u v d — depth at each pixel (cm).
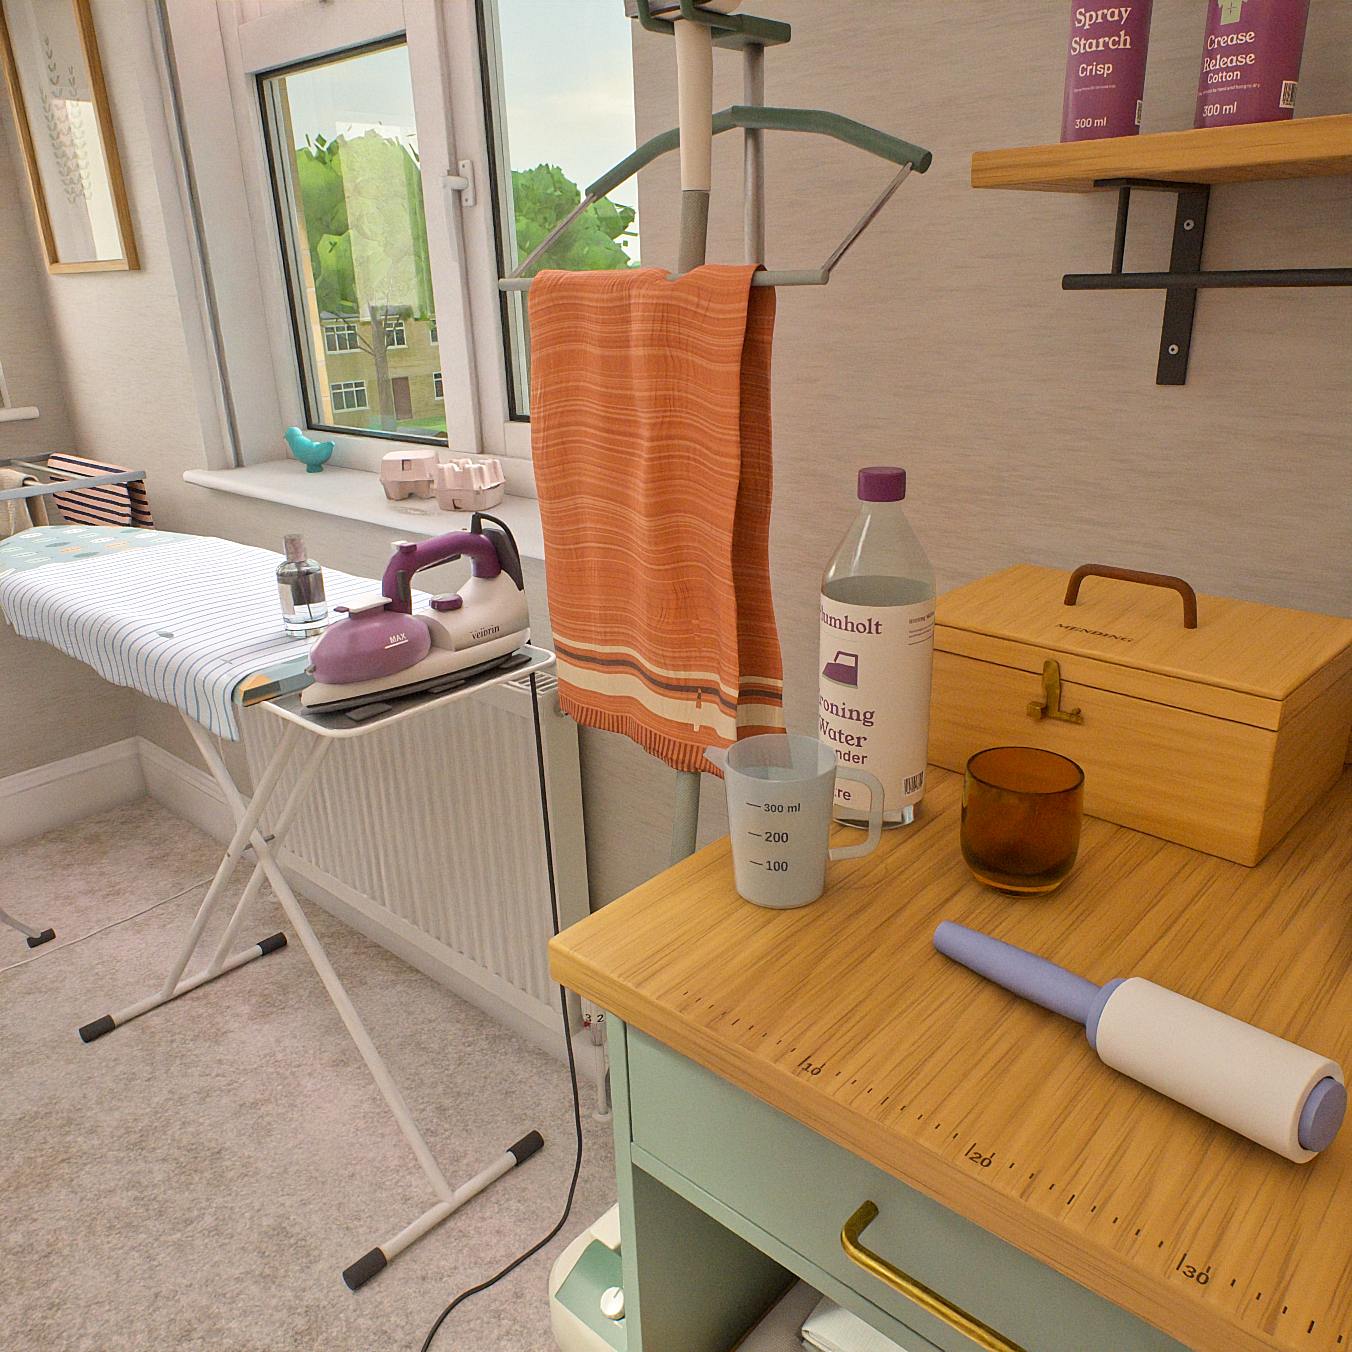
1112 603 92.6
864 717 81.0
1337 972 66.3
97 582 163.2
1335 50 82.5
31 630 160.4
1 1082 194.5
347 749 199.6
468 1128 180.3
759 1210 71.6
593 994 70.3
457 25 169.7
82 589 159.7
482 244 179.9
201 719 128.0
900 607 77.9
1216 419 95.1
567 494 109.4
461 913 188.5
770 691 105.0
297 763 215.3
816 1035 62.5
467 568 175.1
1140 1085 57.9
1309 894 74.4
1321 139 68.2
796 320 120.9
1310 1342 44.1
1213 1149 53.6
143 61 201.0
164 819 288.0
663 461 98.6
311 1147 177.5
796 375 122.9
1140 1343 53.9
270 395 232.4
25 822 279.5
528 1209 164.3
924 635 79.8
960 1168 53.3
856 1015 64.0
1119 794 83.3
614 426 102.4
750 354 94.5
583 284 100.5
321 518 201.1
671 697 107.2
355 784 201.7
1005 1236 52.5
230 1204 167.1
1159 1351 53.2
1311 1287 46.4
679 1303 89.8
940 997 65.3
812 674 133.5
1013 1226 52.0
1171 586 85.8
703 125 97.2
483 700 165.7
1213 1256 47.9
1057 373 103.2
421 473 187.2
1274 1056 51.4
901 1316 65.2
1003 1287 59.0
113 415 250.2
